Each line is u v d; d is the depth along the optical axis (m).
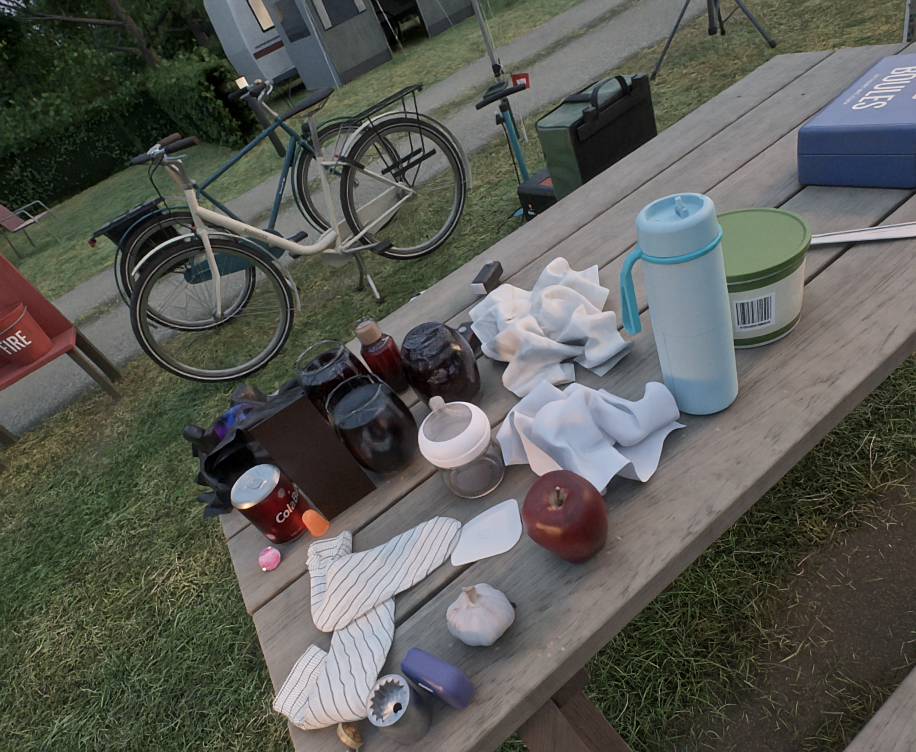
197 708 1.417
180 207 2.989
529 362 0.750
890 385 1.391
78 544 2.188
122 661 1.653
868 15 3.298
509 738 1.114
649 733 1.034
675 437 0.604
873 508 1.185
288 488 0.684
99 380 3.042
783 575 1.152
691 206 0.504
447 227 3.001
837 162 0.816
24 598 2.057
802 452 0.565
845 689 0.975
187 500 2.139
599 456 0.569
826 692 0.980
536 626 0.504
